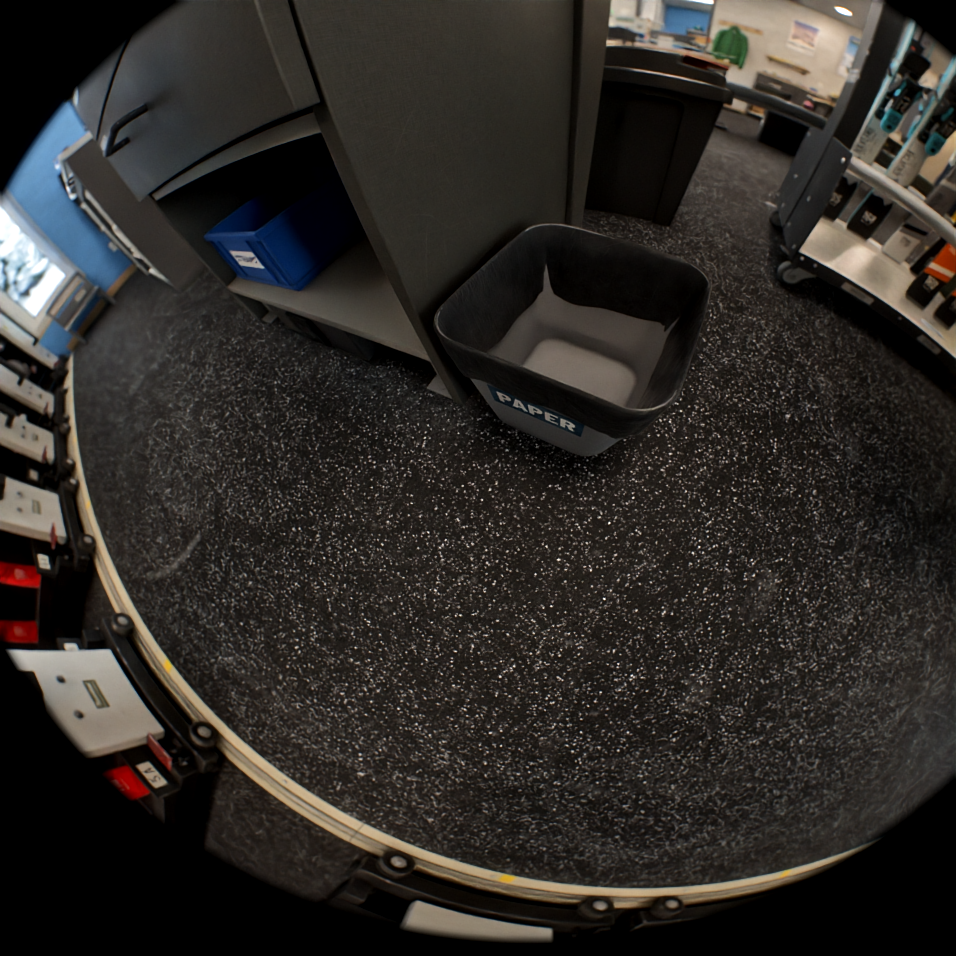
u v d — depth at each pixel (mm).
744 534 402
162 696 192
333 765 229
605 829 176
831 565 362
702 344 553
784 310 602
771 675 294
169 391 555
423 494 445
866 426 467
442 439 482
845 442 455
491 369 285
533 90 223
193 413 520
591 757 261
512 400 349
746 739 243
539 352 543
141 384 578
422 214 226
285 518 425
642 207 715
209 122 85
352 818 164
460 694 315
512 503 438
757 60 1756
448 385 447
